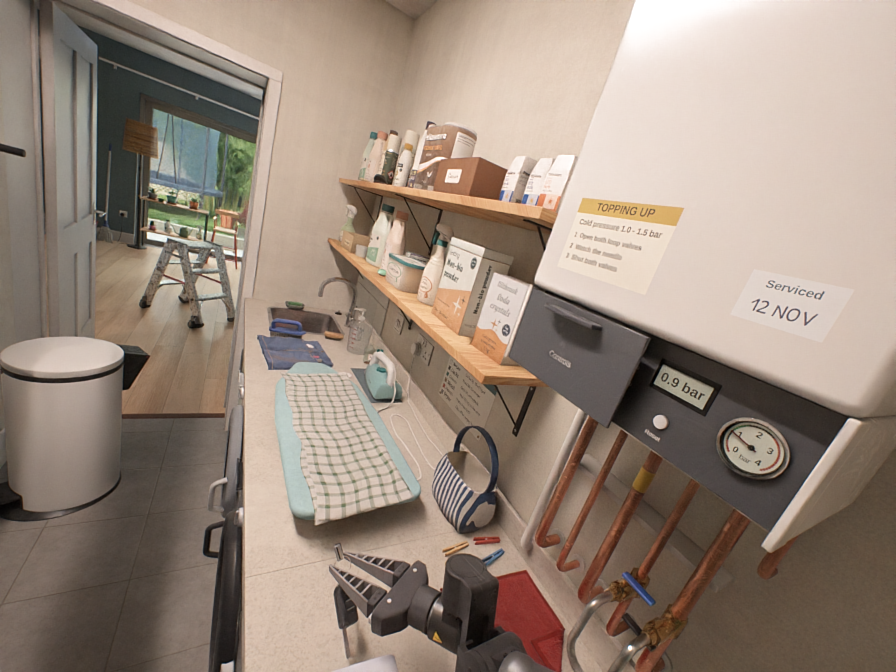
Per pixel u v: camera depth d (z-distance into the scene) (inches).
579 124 35.95
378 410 53.24
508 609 30.04
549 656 27.13
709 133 15.00
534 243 39.67
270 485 34.98
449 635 18.97
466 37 57.38
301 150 76.86
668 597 24.98
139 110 199.28
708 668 22.67
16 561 53.47
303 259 85.39
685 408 15.82
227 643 33.85
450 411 50.51
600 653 28.03
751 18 14.13
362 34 74.04
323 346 69.61
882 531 17.42
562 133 37.77
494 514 39.82
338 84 75.41
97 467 63.26
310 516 29.49
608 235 18.56
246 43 66.54
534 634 28.76
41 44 64.08
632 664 26.12
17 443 56.15
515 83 45.42
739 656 21.46
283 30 68.20
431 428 53.20
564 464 31.46
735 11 14.63
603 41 34.46
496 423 42.02
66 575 53.67
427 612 19.91
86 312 101.99
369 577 29.30
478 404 45.13
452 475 37.12
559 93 38.72
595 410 18.21
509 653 16.66
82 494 62.73
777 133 13.07
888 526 17.28
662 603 25.27
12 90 58.35
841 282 11.33
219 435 89.89
